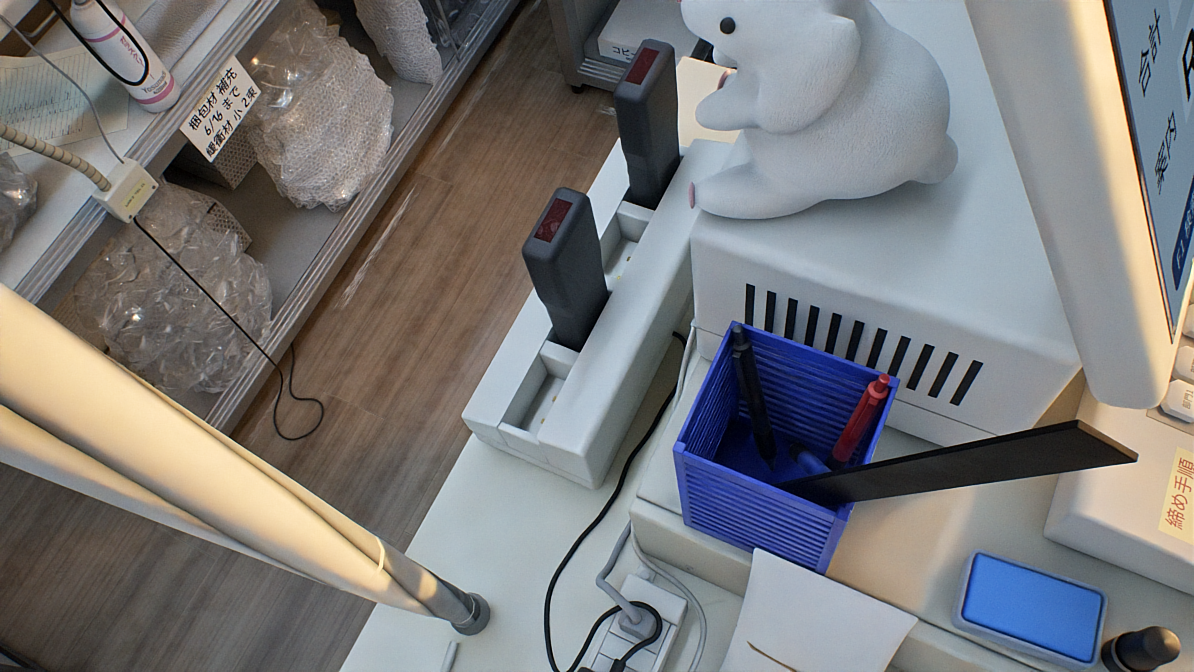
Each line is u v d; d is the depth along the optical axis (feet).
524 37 7.198
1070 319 1.121
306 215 6.318
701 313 1.784
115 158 4.478
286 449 5.820
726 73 1.620
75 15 4.062
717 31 1.262
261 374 5.821
